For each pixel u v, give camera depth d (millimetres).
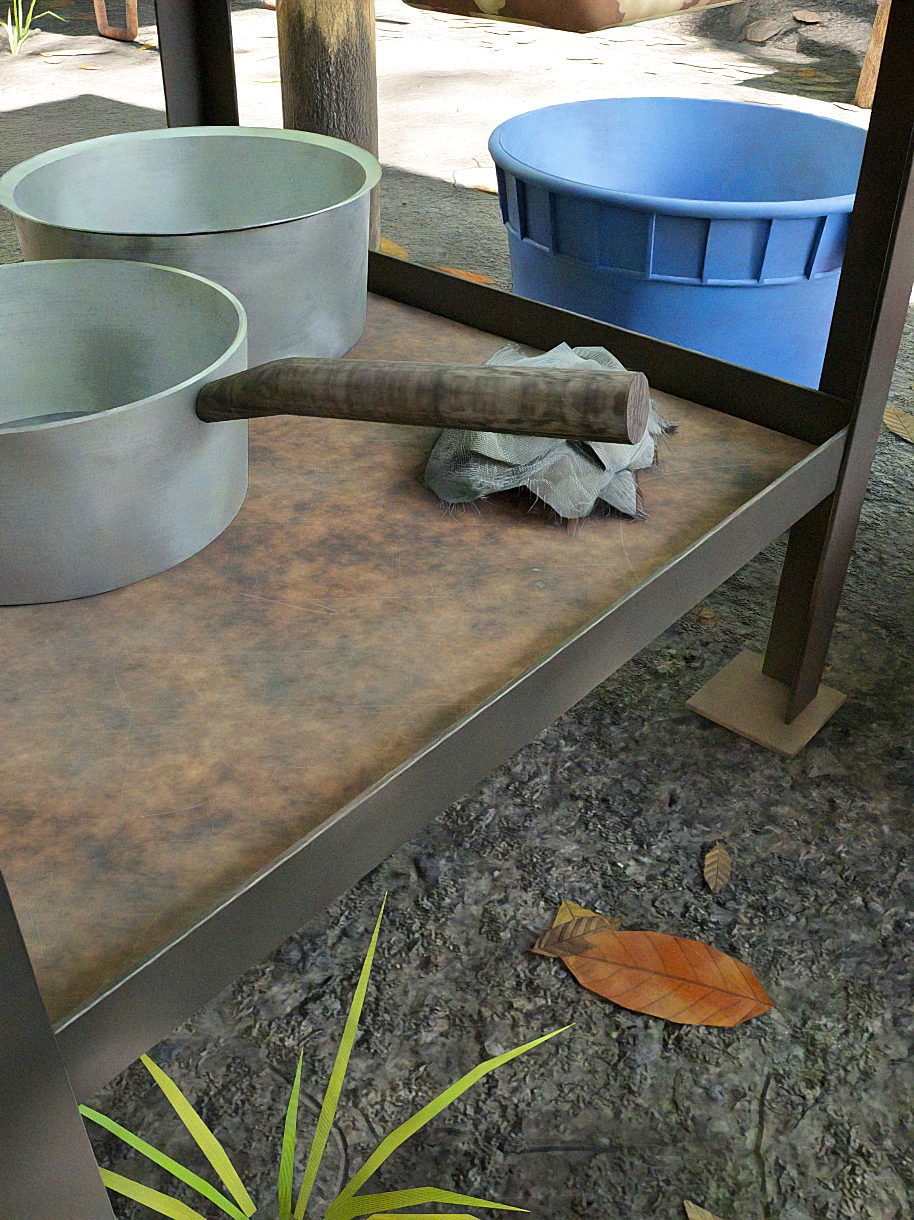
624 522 489
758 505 460
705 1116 429
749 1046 454
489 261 1170
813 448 543
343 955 488
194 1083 439
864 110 1735
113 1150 417
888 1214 398
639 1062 448
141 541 437
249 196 683
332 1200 403
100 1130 423
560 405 356
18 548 418
